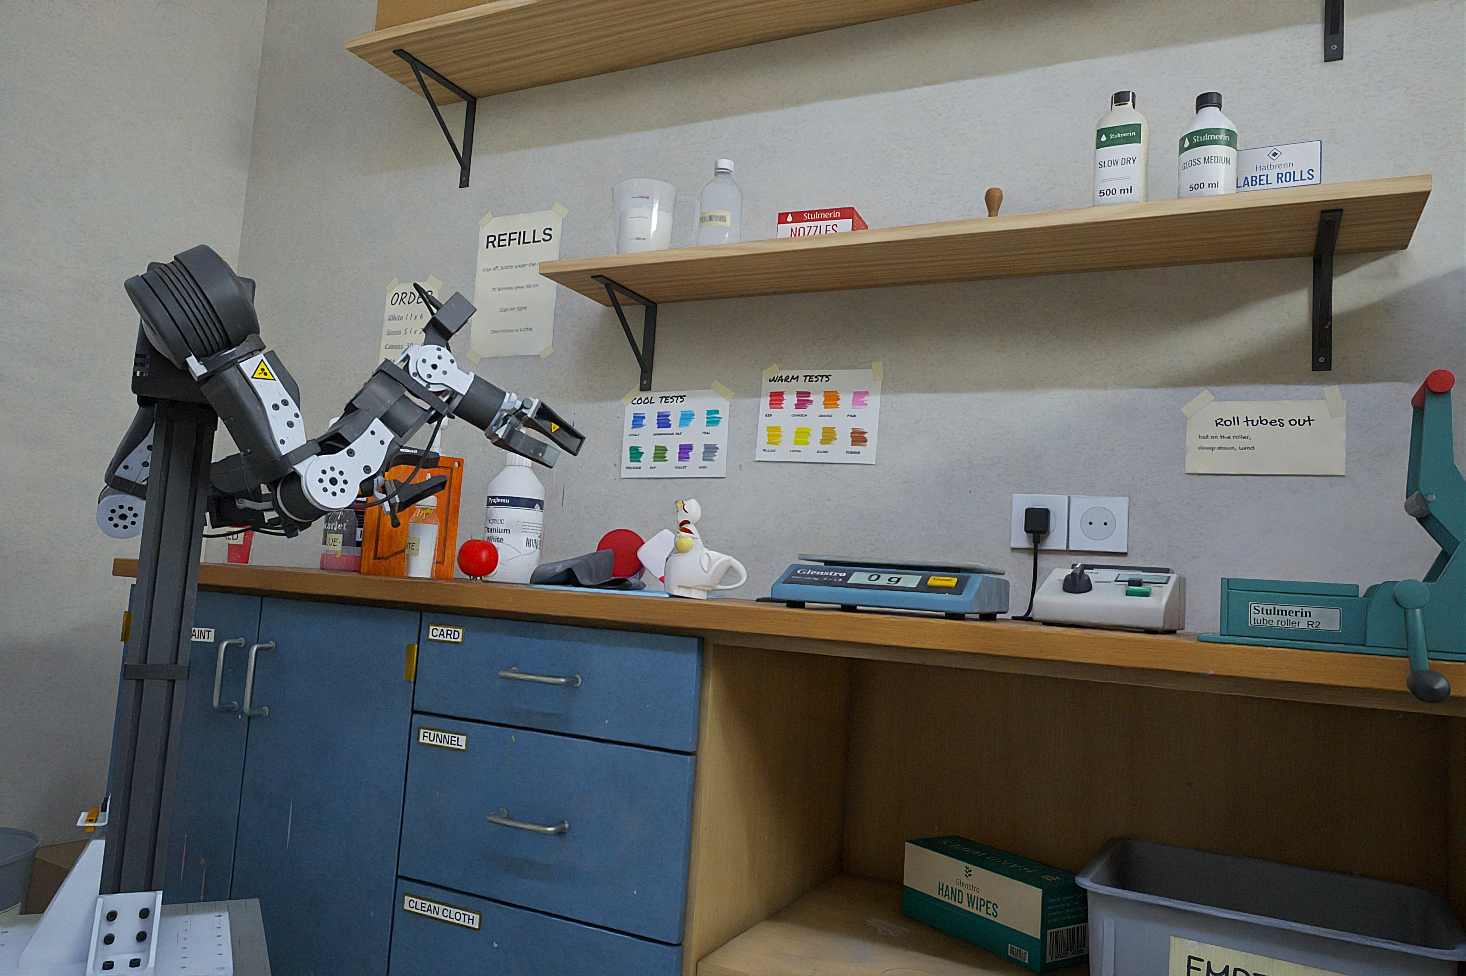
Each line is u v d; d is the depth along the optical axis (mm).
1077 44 1646
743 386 1845
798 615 1147
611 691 1269
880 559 1312
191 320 1020
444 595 1377
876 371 1734
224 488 1354
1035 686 1539
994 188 1514
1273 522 1446
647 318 1949
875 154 1781
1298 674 926
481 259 2154
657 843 1217
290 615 1531
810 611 1147
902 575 1271
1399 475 1385
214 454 2458
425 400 1212
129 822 1118
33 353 2091
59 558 2143
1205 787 1423
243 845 1521
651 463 1910
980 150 1698
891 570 1294
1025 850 1519
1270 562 1442
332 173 2390
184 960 1114
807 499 1765
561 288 2054
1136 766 1465
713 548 1836
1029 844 1517
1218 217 1341
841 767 1631
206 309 1027
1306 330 1454
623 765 1249
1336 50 1474
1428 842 1304
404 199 2276
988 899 1315
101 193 2208
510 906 1301
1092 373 1578
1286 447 1447
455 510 1735
